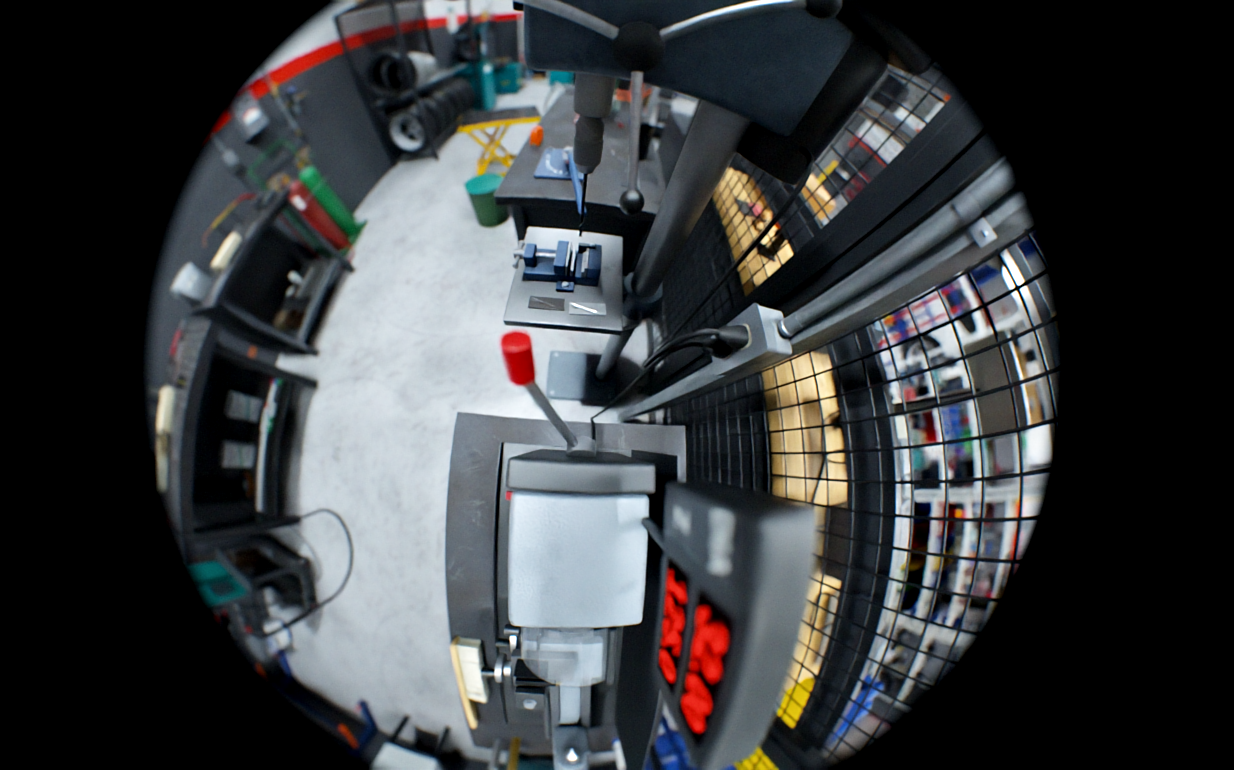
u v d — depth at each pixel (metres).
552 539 0.200
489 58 1.750
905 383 1.244
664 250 0.394
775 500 0.078
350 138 1.085
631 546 0.208
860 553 0.233
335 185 1.191
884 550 0.192
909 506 0.309
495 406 1.269
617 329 0.481
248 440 0.662
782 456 0.473
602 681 0.322
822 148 0.156
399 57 0.735
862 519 0.253
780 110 0.128
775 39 0.065
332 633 0.565
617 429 0.519
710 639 0.064
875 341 0.289
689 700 0.055
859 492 0.275
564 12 0.063
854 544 0.251
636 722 0.187
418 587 0.880
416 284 1.416
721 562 0.074
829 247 0.292
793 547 0.059
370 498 0.981
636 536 0.212
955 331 0.118
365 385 1.163
